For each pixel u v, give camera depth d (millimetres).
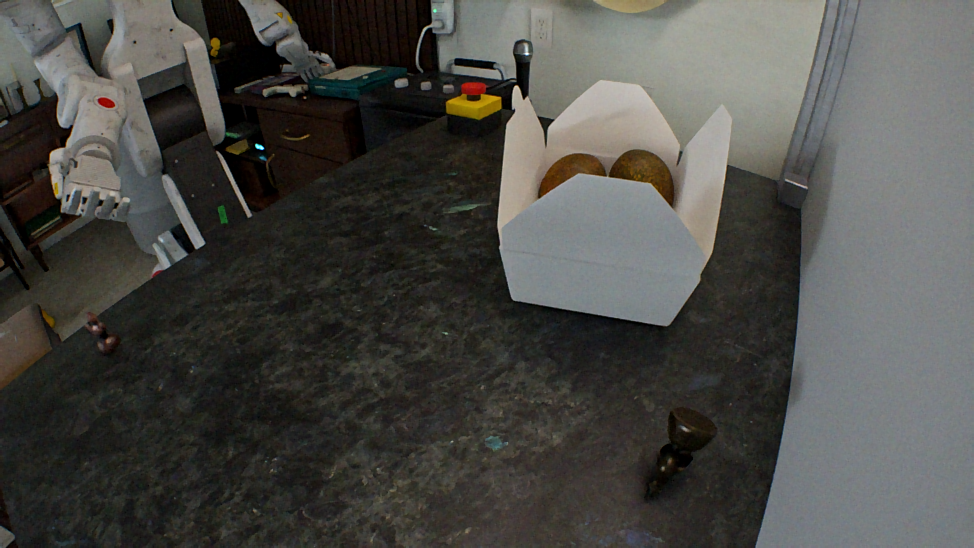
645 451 279
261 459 276
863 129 299
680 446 236
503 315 388
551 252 340
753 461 263
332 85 1250
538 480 268
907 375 135
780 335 354
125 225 1986
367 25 1448
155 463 265
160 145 703
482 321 382
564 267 350
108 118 455
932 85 162
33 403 292
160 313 394
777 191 570
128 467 259
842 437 175
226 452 279
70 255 1787
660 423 295
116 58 566
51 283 1602
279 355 353
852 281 245
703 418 246
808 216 466
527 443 290
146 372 333
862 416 163
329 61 1280
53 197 1806
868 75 304
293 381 332
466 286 419
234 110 1958
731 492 248
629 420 299
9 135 1292
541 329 373
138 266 1681
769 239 473
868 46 313
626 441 286
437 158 647
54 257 1783
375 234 492
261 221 526
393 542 236
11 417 275
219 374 335
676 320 375
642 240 304
